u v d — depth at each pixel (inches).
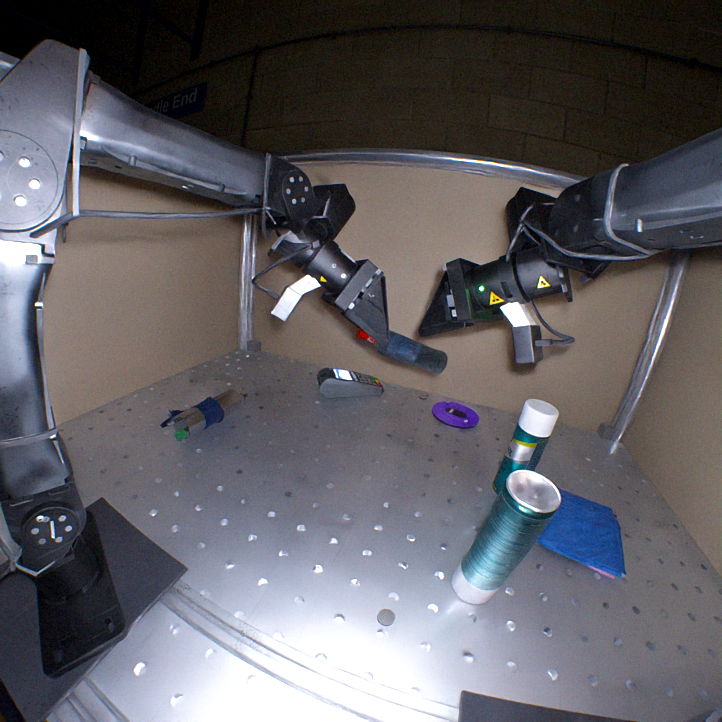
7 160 3.45
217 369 33.23
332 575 12.53
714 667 6.50
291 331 38.51
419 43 47.47
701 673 6.45
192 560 11.60
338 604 11.07
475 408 32.25
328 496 17.78
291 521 15.41
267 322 39.36
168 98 67.99
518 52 42.39
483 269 12.40
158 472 16.49
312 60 54.84
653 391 23.34
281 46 55.00
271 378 32.97
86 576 7.39
